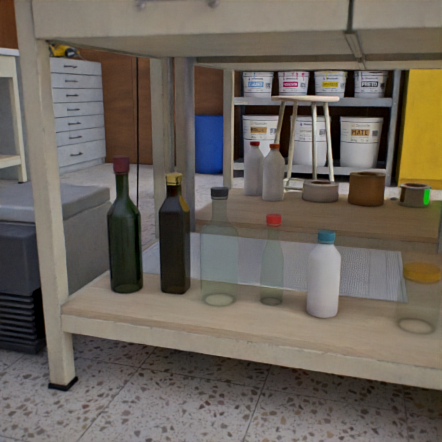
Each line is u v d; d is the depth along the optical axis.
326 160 4.014
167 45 1.050
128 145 4.490
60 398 1.069
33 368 1.185
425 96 3.230
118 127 4.473
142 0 0.780
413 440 0.944
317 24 0.755
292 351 0.918
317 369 0.912
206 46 1.070
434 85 3.200
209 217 1.792
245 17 0.783
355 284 1.165
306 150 3.671
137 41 0.969
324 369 0.908
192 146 1.607
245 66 1.904
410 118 3.288
